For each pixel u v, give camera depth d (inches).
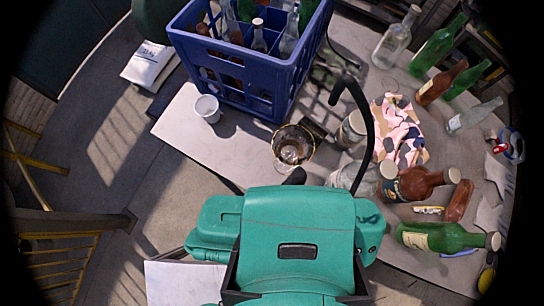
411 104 23.73
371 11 61.92
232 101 23.19
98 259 49.19
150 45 58.51
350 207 4.00
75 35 59.02
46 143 60.52
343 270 4.01
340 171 16.81
